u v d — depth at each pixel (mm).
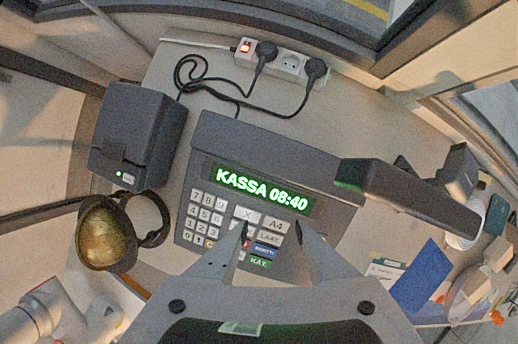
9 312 145
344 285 65
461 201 238
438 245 438
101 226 263
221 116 320
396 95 376
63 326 256
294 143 322
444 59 195
